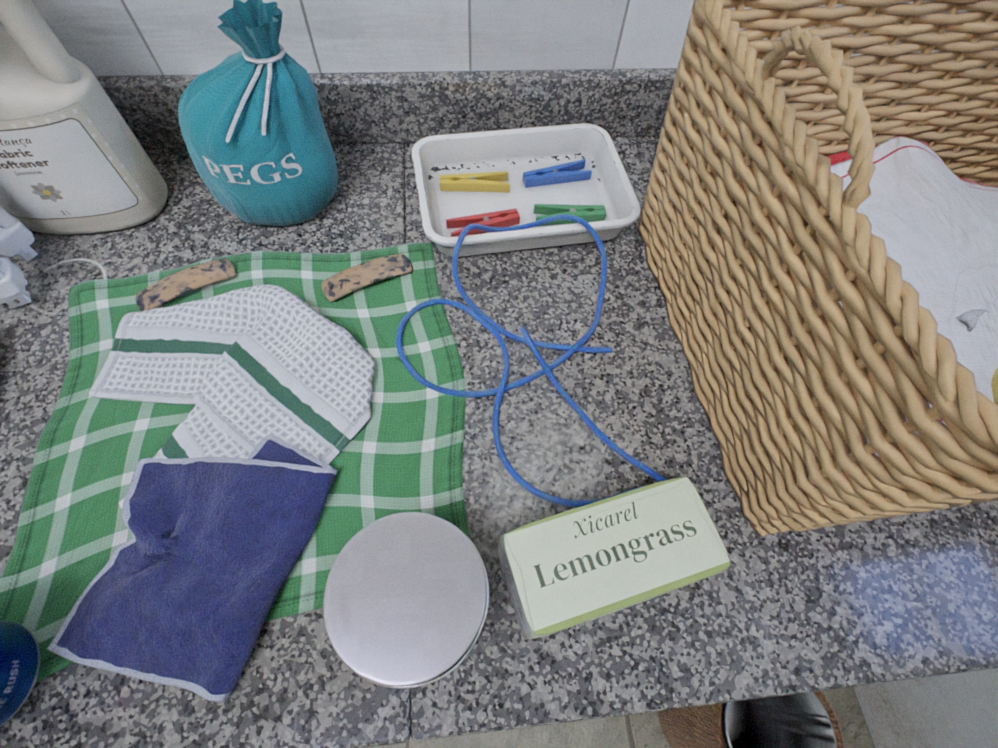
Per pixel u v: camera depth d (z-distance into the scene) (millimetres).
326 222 500
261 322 410
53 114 384
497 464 390
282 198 454
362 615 269
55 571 339
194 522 346
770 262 289
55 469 372
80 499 363
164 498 353
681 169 384
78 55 467
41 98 377
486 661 327
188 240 482
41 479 368
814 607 351
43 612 328
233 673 306
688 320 422
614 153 515
